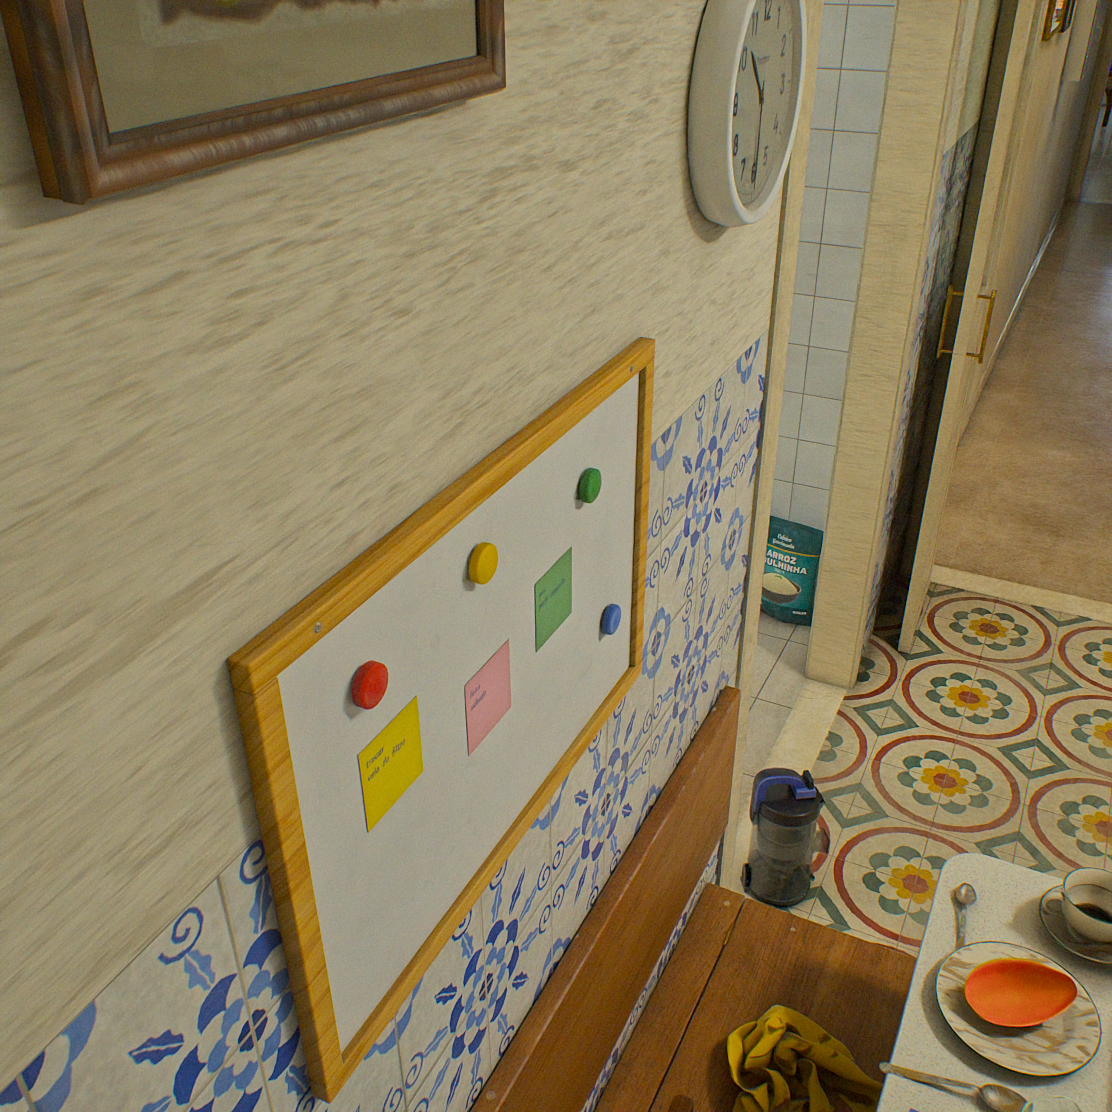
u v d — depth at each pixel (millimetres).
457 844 970
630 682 1289
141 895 621
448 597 851
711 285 1286
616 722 1334
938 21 2369
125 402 529
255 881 719
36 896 550
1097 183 9149
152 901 631
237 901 706
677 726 1598
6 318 461
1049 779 2927
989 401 5155
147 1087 665
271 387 623
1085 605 3651
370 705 757
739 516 1648
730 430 1498
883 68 2795
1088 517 4174
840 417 2892
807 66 1394
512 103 790
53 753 538
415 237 718
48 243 471
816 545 3401
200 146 504
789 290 1558
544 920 1259
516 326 872
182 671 609
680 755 1652
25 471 487
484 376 844
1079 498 4308
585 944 1356
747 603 1794
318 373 659
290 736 700
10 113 442
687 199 1151
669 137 1069
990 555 3936
